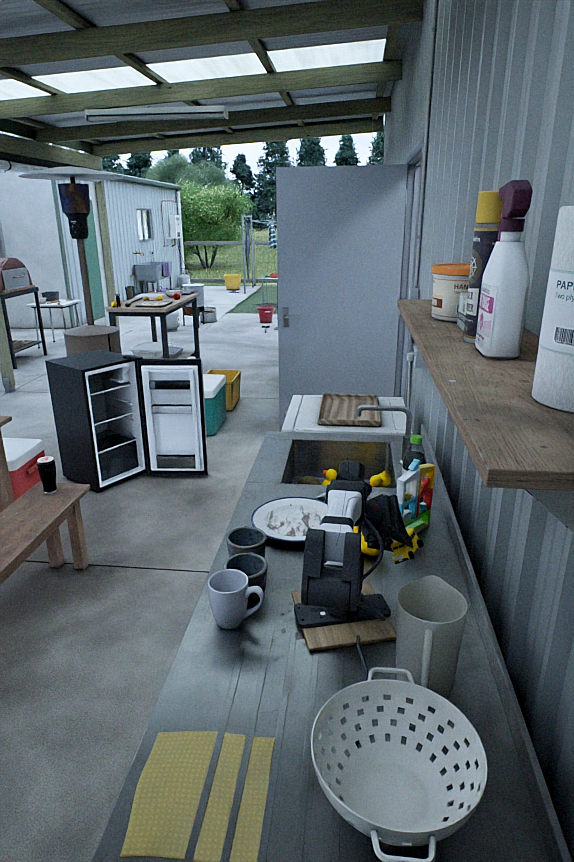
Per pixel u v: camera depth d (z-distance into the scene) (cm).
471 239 179.0
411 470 145.7
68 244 925.0
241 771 87.7
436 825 76.6
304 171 388.9
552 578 102.3
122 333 905.3
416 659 96.9
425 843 69.5
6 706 211.8
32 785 182.1
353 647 113.1
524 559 111.0
